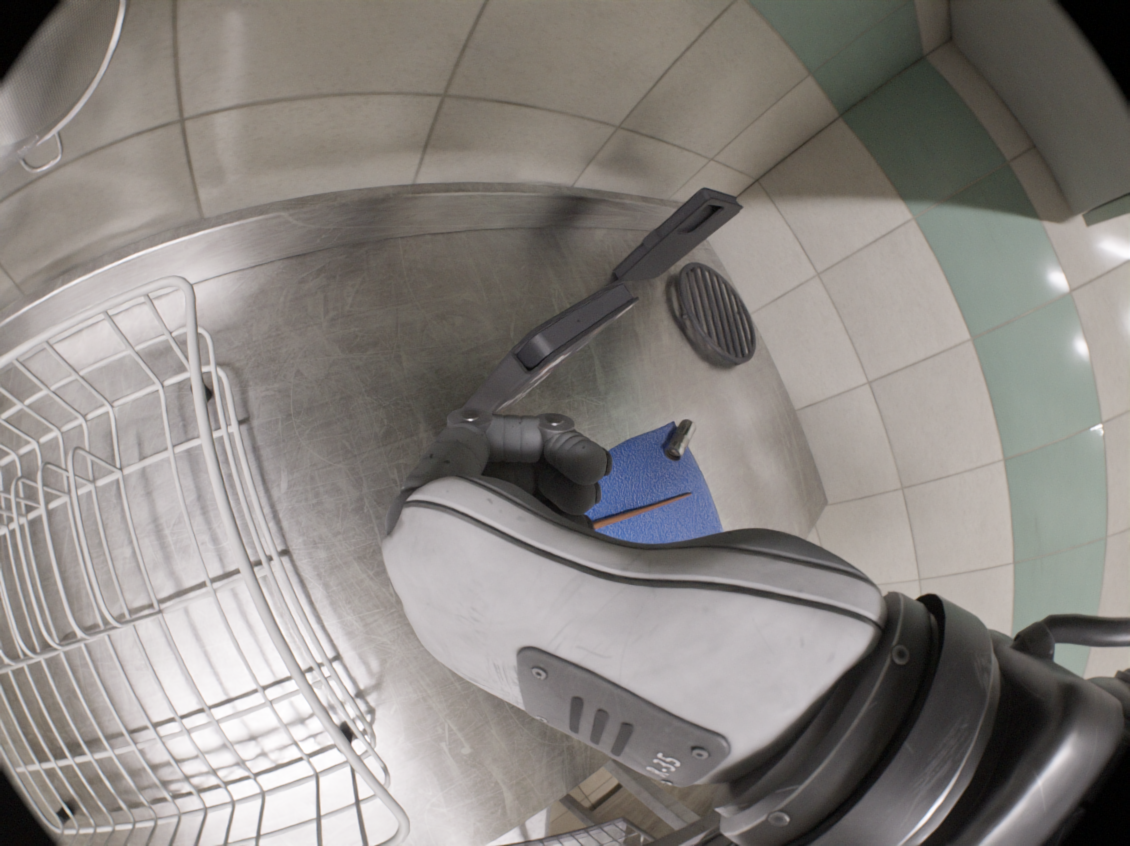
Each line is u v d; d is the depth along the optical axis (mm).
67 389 140
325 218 261
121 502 159
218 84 111
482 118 265
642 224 526
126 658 124
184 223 187
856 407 538
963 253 313
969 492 387
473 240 383
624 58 238
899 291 421
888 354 467
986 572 361
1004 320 288
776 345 632
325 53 140
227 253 224
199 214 192
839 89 307
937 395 413
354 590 241
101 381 164
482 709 254
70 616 69
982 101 175
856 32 196
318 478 252
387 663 234
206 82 104
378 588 250
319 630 218
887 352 468
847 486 584
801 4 171
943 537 435
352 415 277
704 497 437
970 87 177
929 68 213
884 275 432
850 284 484
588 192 412
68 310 128
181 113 110
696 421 470
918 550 479
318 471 253
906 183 343
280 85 143
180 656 142
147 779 87
